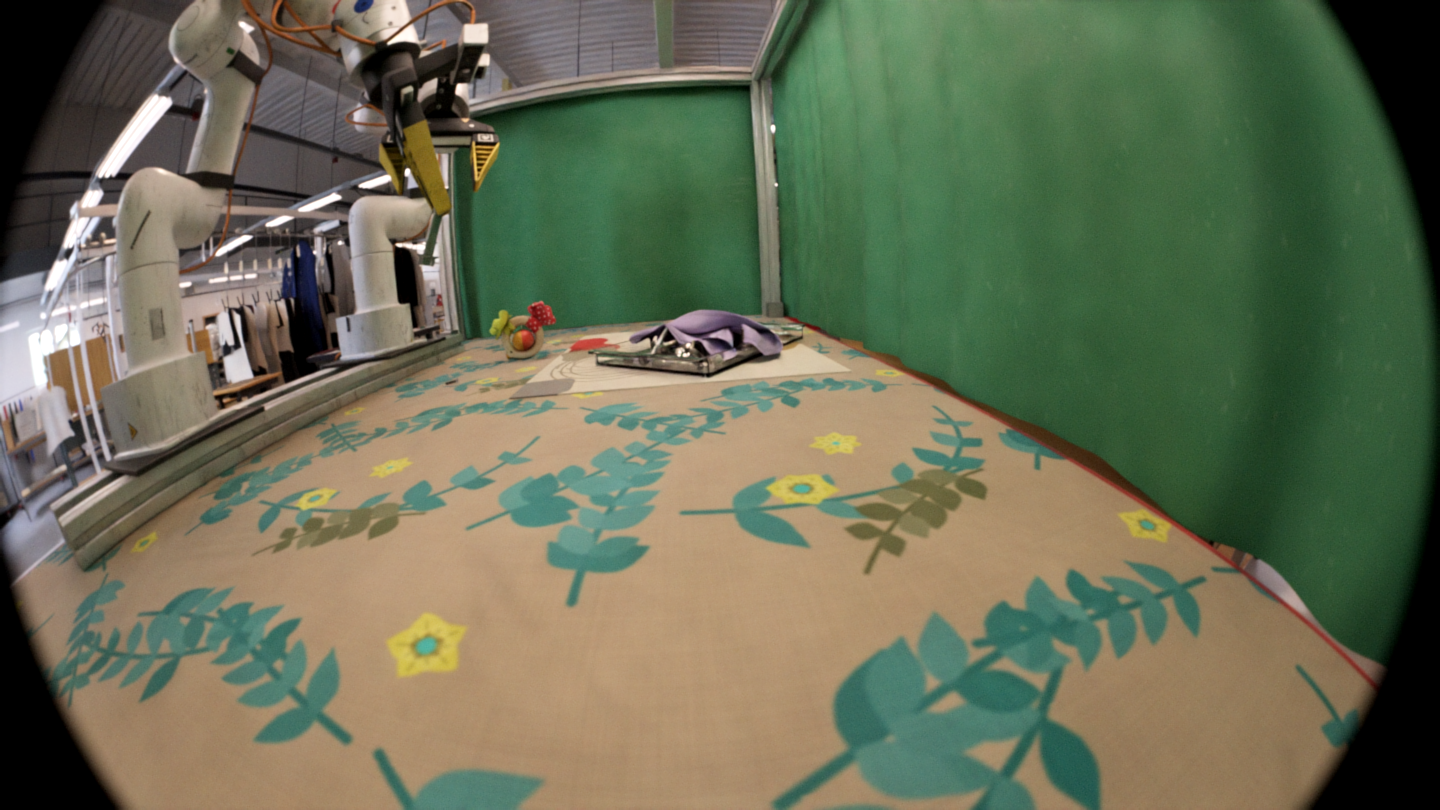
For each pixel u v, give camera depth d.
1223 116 0.058
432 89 0.355
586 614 0.131
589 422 0.330
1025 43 0.178
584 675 0.105
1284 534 0.055
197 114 0.900
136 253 0.101
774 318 0.970
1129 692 0.060
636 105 0.888
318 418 0.365
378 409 0.397
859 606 0.129
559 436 0.302
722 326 0.568
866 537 0.167
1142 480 0.154
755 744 0.082
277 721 0.053
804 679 0.102
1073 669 0.078
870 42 0.403
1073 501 0.163
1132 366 0.168
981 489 0.191
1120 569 0.109
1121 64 0.111
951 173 0.324
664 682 0.103
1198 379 0.113
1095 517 0.145
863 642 0.112
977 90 0.246
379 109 0.441
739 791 0.068
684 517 0.194
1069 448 0.453
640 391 0.412
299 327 2.088
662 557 0.164
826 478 0.222
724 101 0.901
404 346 0.586
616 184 0.941
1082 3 0.113
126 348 0.110
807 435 0.283
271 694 0.060
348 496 0.201
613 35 6.544
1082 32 0.127
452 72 0.294
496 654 0.109
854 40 0.426
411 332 0.609
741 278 1.033
